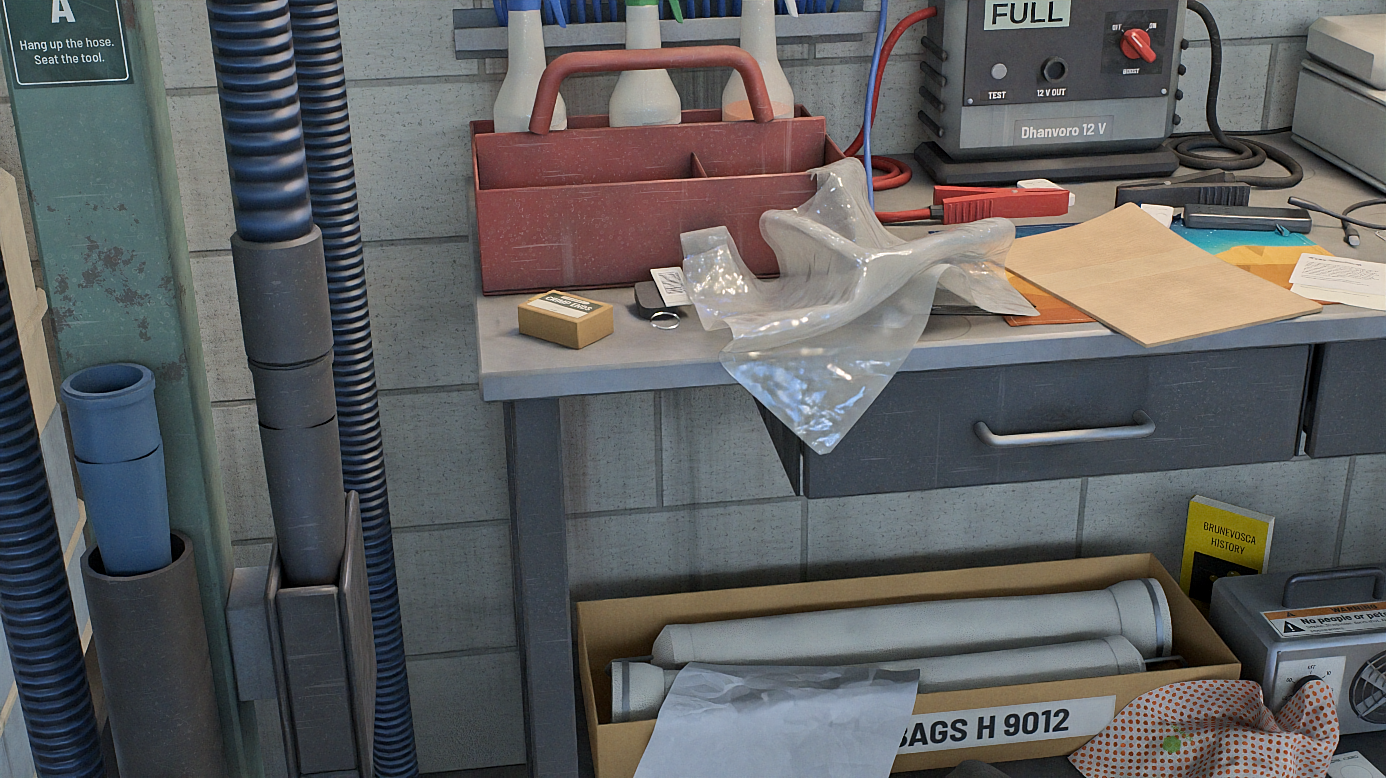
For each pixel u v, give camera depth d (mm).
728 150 1775
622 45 2024
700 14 2023
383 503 1688
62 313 1070
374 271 2098
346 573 1148
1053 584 2277
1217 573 2284
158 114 1067
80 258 1058
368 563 1703
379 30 1979
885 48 1942
